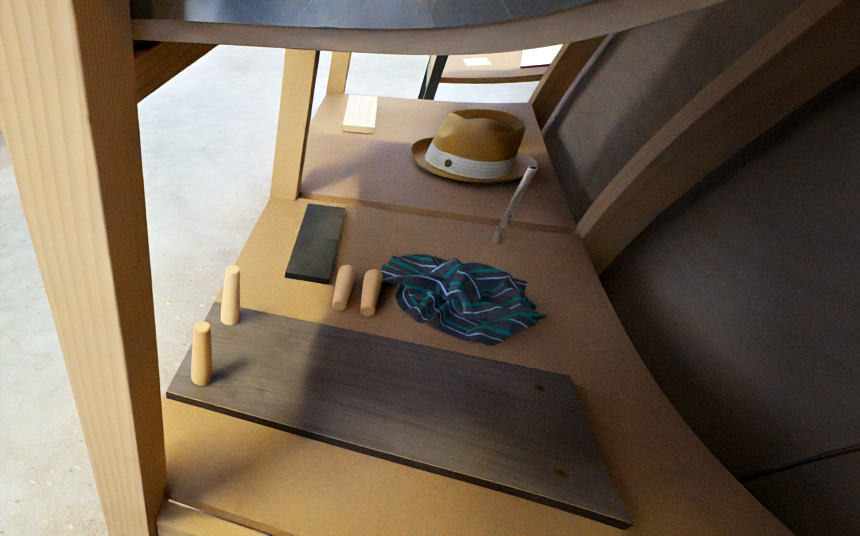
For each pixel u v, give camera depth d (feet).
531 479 1.860
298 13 0.847
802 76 2.693
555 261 3.008
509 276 2.725
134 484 1.650
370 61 9.135
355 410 2.125
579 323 2.582
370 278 2.772
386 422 2.074
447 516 1.808
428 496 1.870
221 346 2.447
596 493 1.825
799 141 2.765
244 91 7.926
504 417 2.077
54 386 3.232
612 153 3.895
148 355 1.392
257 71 8.798
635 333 2.970
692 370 2.608
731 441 2.402
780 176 2.727
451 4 0.778
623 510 1.786
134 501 1.731
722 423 2.443
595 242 3.181
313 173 4.034
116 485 1.702
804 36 2.633
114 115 0.919
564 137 4.788
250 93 7.840
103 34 0.825
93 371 1.318
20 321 3.743
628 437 2.063
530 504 1.839
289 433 2.102
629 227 3.091
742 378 2.438
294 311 2.717
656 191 2.965
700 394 2.545
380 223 3.405
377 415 2.102
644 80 4.011
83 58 0.787
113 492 1.746
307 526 1.794
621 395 2.224
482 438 2.001
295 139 3.417
